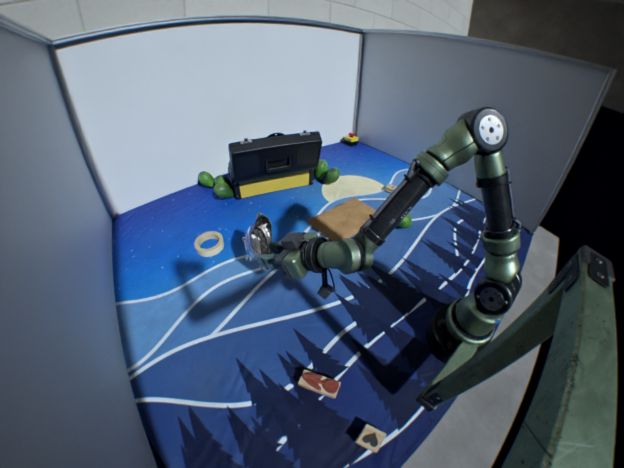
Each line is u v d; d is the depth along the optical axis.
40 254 0.279
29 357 0.170
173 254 0.747
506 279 0.345
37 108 0.354
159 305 0.587
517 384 0.903
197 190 1.075
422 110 1.151
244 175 0.898
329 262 0.426
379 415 0.396
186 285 0.652
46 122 0.397
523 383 0.898
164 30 0.653
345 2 1.063
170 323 0.548
